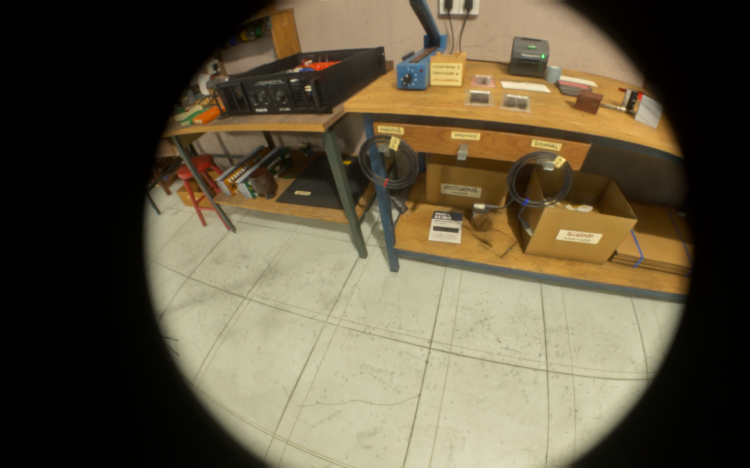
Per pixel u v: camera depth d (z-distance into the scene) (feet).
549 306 3.699
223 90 2.591
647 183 4.295
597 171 4.458
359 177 4.583
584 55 3.179
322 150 5.688
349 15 3.527
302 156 5.363
